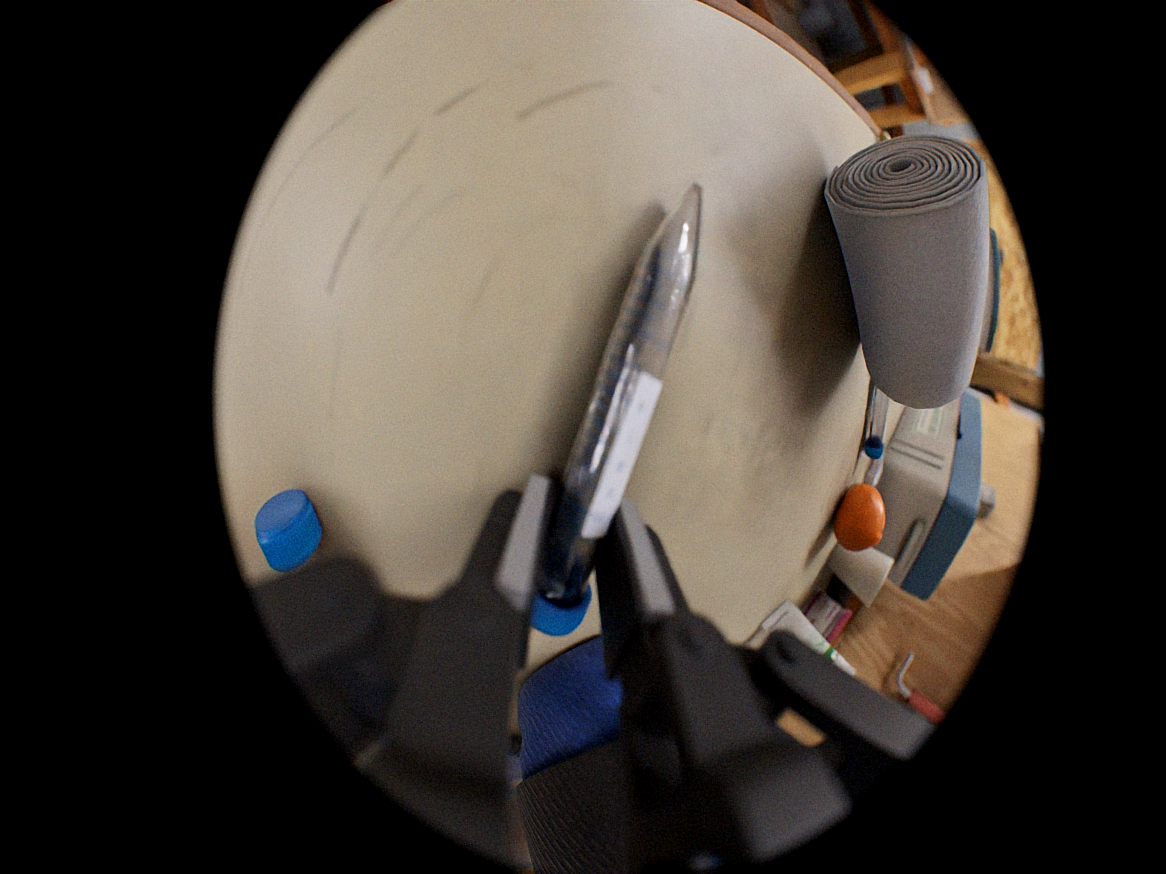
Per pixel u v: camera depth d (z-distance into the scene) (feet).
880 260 0.235
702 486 0.332
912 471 0.700
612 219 0.211
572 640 0.312
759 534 0.439
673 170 0.219
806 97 0.264
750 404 0.335
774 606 0.622
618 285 0.228
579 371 0.232
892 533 0.790
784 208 0.289
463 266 0.172
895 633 0.700
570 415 0.238
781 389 0.360
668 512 0.318
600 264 0.217
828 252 0.354
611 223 0.211
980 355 2.144
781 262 0.306
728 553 0.407
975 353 0.190
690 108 0.206
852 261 0.303
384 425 0.167
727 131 0.229
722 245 0.262
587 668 0.273
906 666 0.497
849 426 0.543
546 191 0.183
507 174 0.166
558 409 0.232
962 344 0.189
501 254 0.182
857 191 0.239
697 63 0.191
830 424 0.475
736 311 0.290
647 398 0.195
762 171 0.261
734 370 0.308
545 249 0.195
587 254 0.210
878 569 0.598
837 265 0.374
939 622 0.548
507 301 0.193
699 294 0.264
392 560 0.187
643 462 0.283
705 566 0.387
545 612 0.190
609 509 0.202
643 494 0.294
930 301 0.195
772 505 0.432
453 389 0.190
